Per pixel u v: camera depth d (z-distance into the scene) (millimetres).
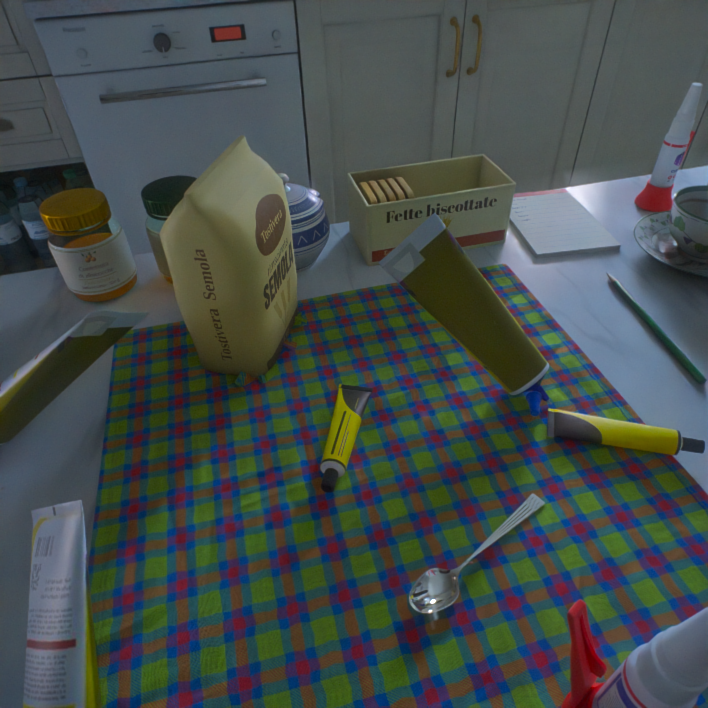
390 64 1469
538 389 447
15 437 443
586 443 421
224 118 1450
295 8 1339
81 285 553
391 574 349
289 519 380
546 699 295
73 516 255
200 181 383
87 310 567
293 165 1582
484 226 616
